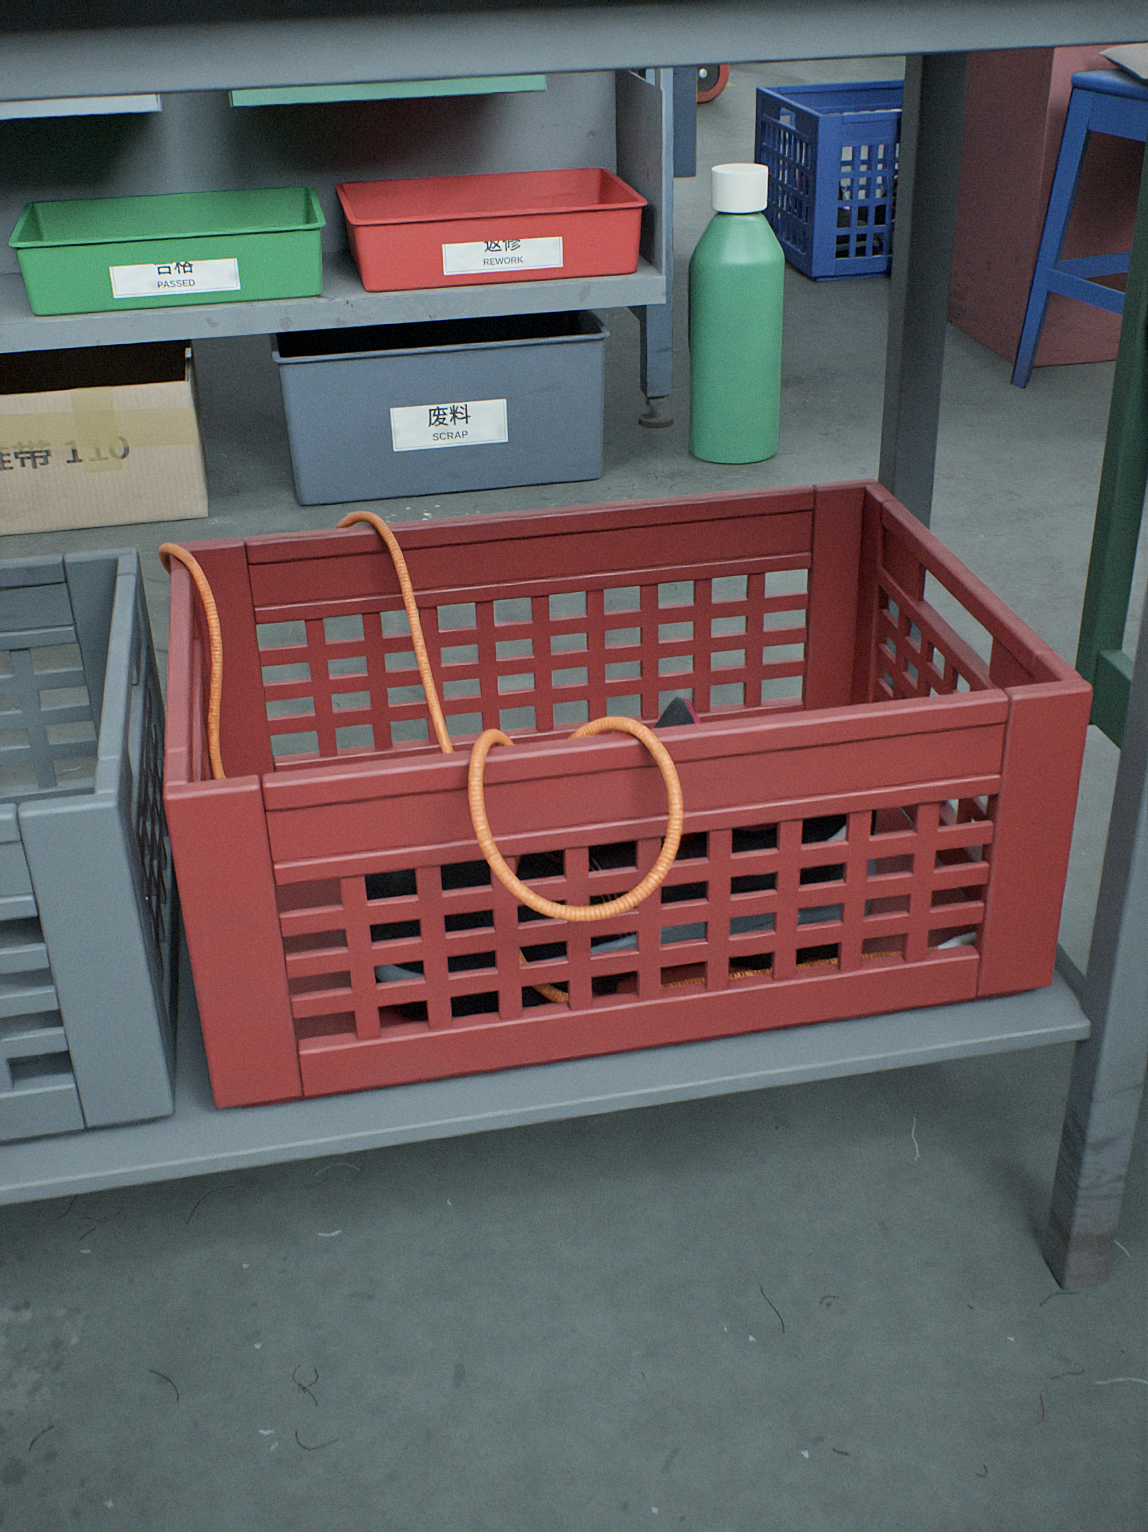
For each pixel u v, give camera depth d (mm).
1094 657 1251
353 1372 968
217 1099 858
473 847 815
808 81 5560
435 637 1101
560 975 867
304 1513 888
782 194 3295
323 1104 882
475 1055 877
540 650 1120
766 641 1151
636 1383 957
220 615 1060
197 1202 1091
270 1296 1020
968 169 2763
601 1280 1025
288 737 1645
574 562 1094
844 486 1103
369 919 827
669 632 1835
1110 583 1223
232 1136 863
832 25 635
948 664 1008
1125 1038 916
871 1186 1089
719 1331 988
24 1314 1012
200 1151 853
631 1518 881
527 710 1682
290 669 1777
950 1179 1093
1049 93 2462
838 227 3247
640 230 2214
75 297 2012
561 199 2305
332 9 599
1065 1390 945
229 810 779
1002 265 2681
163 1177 850
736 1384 954
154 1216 1081
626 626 1125
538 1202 1084
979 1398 942
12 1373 973
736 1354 973
